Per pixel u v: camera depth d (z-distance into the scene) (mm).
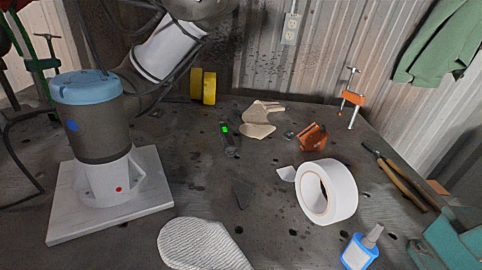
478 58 993
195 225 380
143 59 380
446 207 374
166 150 550
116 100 328
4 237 335
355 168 583
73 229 342
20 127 554
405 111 1114
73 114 301
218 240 352
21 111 586
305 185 449
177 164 513
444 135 1228
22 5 443
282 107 812
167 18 348
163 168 497
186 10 243
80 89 289
